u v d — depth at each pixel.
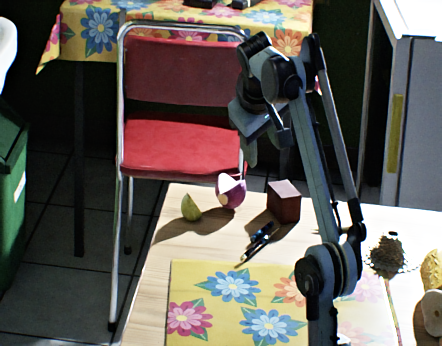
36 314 3.770
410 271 2.467
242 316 2.278
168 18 3.742
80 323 3.742
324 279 1.663
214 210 2.649
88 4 3.796
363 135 3.911
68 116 4.866
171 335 2.209
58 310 3.798
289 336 2.228
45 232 4.226
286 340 2.216
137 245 4.187
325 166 1.741
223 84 3.491
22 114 4.877
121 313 3.807
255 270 2.428
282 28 3.713
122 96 3.507
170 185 2.741
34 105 4.867
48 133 4.891
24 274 3.973
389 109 3.430
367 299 2.356
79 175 3.993
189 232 2.556
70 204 4.418
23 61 4.811
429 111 3.417
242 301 2.324
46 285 3.923
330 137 4.771
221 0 3.903
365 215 2.670
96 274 4.003
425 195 3.503
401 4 3.603
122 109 3.525
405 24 3.475
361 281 2.414
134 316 2.263
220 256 2.477
